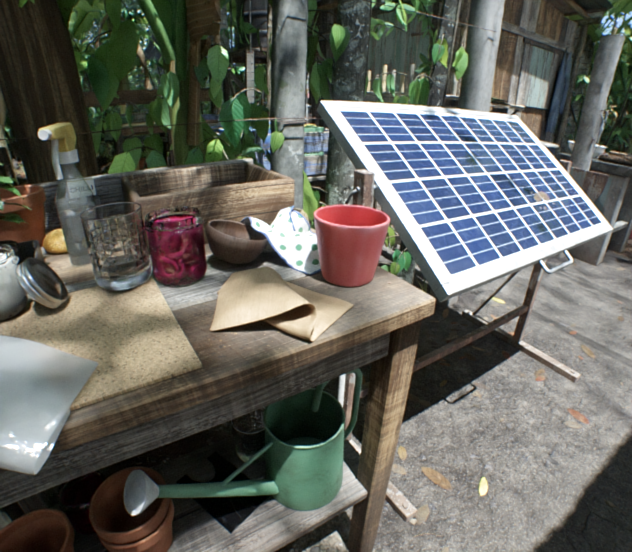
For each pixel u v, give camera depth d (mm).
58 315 435
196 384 354
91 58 961
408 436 1251
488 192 1014
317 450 614
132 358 372
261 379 397
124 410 318
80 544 589
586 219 1188
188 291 516
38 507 906
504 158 1174
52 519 548
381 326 477
